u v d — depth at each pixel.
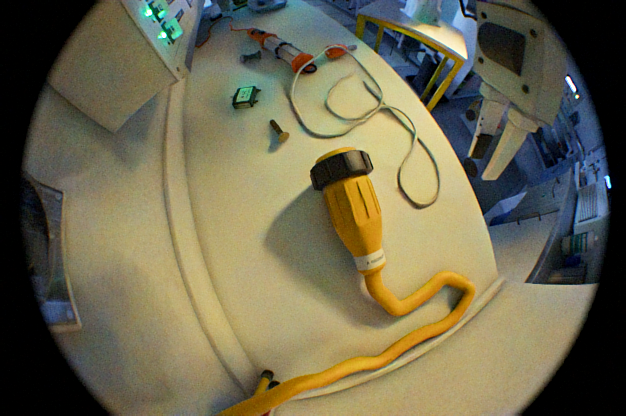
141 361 0.074
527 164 1.164
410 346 0.214
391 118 0.326
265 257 0.281
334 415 0.157
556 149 0.801
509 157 0.096
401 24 0.390
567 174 0.269
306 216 0.292
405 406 0.126
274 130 0.329
